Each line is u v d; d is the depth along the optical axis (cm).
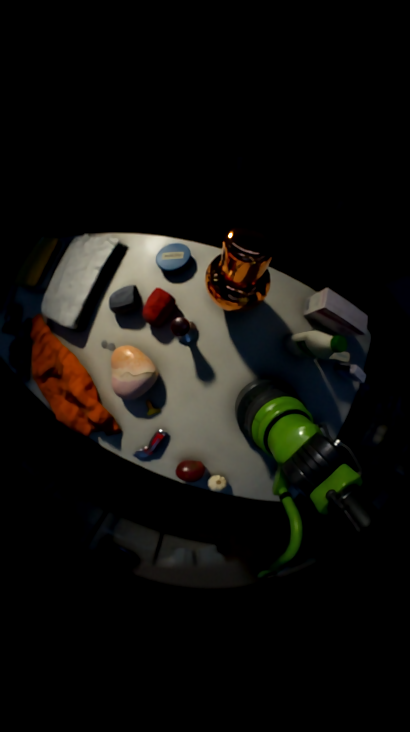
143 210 113.6
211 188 96.6
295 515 23.4
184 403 46.1
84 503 113.0
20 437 120.1
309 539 163.7
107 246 36.4
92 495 125.0
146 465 48.8
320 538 165.4
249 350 44.3
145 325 43.9
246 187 86.4
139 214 114.3
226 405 46.0
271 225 115.4
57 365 41.3
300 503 148.4
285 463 19.9
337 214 70.7
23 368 44.9
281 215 108.4
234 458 47.9
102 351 44.8
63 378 39.9
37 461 114.9
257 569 93.0
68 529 64.5
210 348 44.4
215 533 137.9
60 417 41.0
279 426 26.4
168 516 145.7
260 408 33.0
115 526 106.0
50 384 42.6
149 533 118.7
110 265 40.4
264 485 49.2
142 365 39.5
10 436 104.6
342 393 45.3
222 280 28.3
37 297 42.4
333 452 15.3
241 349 44.3
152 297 38.1
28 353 45.2
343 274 119.0
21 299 42.2
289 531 156.9
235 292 28.9
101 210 111.0
